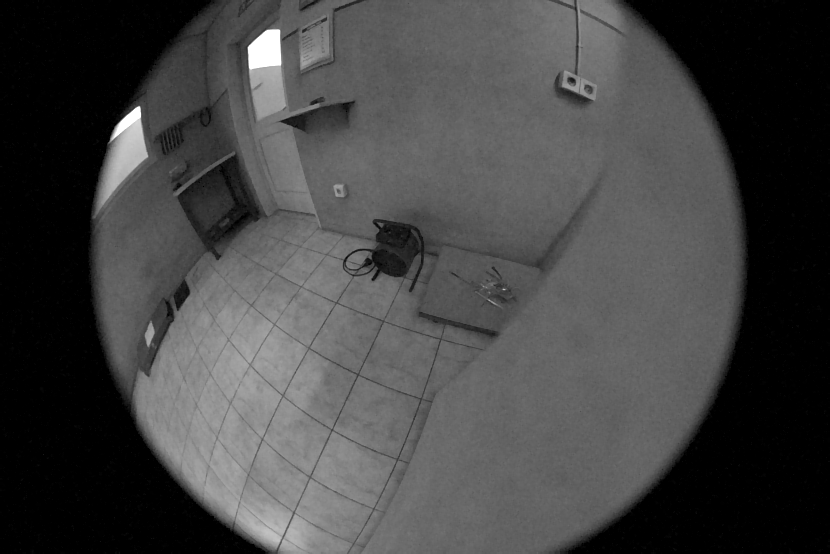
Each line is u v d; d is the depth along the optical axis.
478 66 0.459
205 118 0.737
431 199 0.980
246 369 0.639
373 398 0.658
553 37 0.235
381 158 0.893
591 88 0.302
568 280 0.068
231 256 1.249
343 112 0.721
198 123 0.682
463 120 0.649
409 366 0.768
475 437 0.098
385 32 0.407
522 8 0.181
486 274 0.932
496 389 0.109
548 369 0.061
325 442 0.483
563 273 0.074
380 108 0.699
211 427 0.294
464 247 1.134
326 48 0.463
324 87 0.647
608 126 0.384
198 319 0.758
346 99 0.635
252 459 0.289
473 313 0.782
